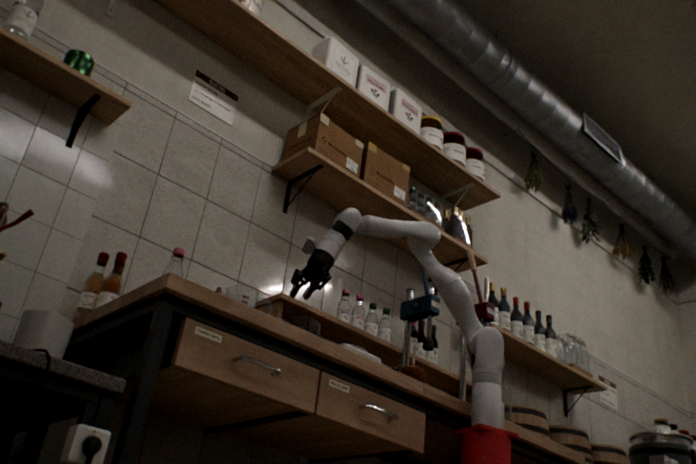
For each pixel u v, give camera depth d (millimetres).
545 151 4608
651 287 5119
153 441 2191
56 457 1983
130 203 2377
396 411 2047
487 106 4256
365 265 3093
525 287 3952
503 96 3861
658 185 5043
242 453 2394
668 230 4836
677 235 4882
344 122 3203
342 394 1922
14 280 2041
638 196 4547
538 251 4169
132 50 2568
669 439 3745
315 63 2890
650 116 4427
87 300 2046
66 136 2285
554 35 3941
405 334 2703
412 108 3350
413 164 3425
